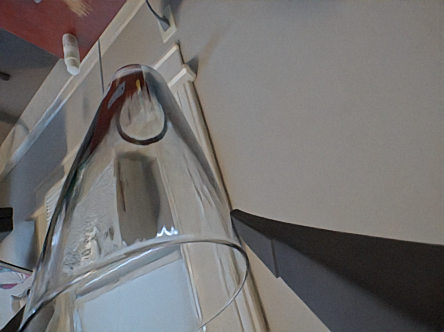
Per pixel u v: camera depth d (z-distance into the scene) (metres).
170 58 0.656
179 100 0.612
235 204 0.508
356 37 0.412
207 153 0.535
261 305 0.452
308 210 0.424
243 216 0.075
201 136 0.550
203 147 0.543
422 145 0.346
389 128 0.371
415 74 0.361
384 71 0.383
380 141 0.375
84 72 0.951
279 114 0.476
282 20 0.495
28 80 1.123
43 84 1.163
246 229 0.069
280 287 0.436
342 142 0.406
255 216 0.072
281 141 0.467
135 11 0.804
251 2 0.545
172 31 0.681
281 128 0.470
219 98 0.565
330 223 0.402
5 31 0.895
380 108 0.380
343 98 0.413
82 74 0.958
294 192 0.441
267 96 0.495
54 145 1.054
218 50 0.583
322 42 0.444
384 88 0.381
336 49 0.429
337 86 0.420
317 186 0.420
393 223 0.355
